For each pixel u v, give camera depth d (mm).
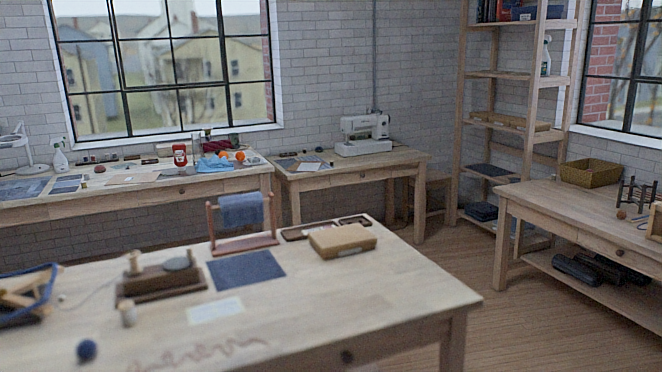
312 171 3238
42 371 1174
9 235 3198
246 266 1674
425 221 4256
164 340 1278
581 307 2872
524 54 3527
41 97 3050
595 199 2657
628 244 2138
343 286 1520
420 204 3691
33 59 2978
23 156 3103
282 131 3719
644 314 2440
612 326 2680
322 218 4066
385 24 3798
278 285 1540
